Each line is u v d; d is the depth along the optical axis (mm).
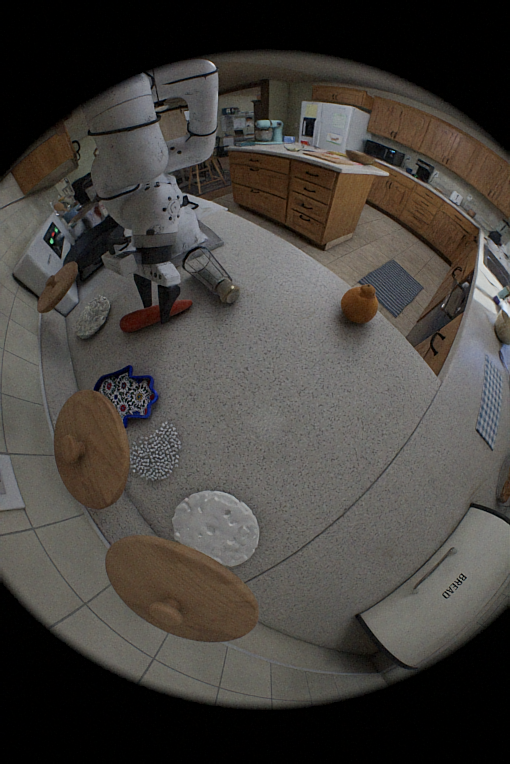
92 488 122
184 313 350
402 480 263
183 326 342
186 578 85
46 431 170
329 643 133
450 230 1323
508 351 348
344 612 176
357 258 1626
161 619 53
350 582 205
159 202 166
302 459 279
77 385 308
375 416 296
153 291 370
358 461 276
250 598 82
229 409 300
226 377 314
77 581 56
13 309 152
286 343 331
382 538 232
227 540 219
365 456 278
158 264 243
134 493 255
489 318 382
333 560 225
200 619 69
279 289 365
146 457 264
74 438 121
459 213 1014
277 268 383
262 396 306
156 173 123
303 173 957
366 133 998
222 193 2110
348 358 325
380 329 343
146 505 250
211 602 78
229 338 334
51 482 129
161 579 82
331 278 378
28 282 196
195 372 316
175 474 269
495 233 645
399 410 298
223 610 75
